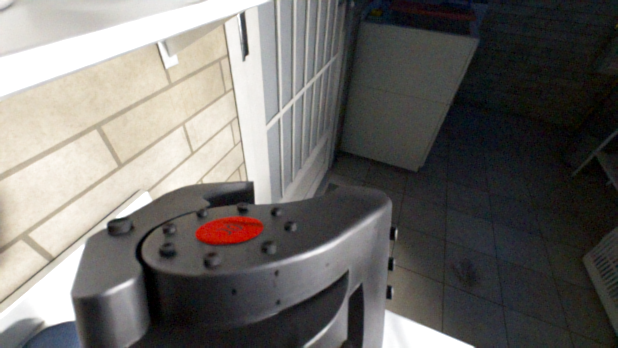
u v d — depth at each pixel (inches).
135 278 2.06
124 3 5.74
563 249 55.52
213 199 4.66
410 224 58.47
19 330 11.03
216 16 6.82
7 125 9.32
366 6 55.10
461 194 65.87
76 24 4.54
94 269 2.16
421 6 62.56
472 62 91.21
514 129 89.15
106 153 12.92
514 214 61.91
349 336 3.77
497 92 93.86
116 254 2.39
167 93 15.22
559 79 85.00
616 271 46.06
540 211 62.93
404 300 46.43
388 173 70.32
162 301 2.24
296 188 48.51
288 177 42.58
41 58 3.87
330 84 49.63
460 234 57.12
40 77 3.92
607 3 71.21
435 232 57.21
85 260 2.29
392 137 66.02
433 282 49.04
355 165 72.09
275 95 29.72
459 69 51.37
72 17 4.82
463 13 59.93
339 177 68.37
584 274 51.57
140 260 2.65
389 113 62.43
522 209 63.15
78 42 4.24
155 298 2.30
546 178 71.68
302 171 47.69
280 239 2.66
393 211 60.95
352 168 71.14
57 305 12.22
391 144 67.35
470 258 53.01
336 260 2.74
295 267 2.36
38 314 11.55
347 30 47.34
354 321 3.69
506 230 58.44
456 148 79.82
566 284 49.92
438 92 55.41
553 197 66.54
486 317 44.98
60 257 12.07
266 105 28.43
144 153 14.96
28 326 11.32
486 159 76.57
